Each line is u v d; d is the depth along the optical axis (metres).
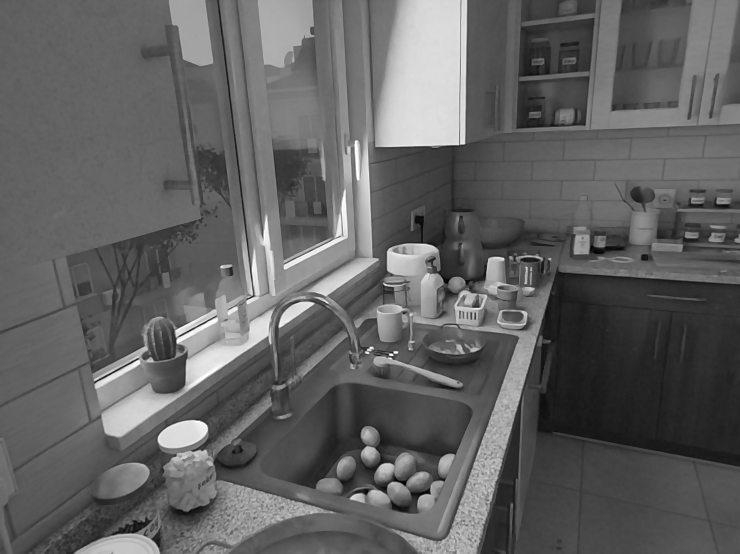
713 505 2.103
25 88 0.410
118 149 0.491
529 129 2.435
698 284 2.094
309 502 0.928
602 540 1.956
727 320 2.091
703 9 2.039
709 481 2.235
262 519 0.899
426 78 1.740
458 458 1.027
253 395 1.266
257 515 0.909
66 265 0.813
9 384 0.748
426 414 1.279
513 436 1.516
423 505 1.110
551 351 1.966
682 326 2.155
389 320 1.552
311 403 1.251
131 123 0.503
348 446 1.362
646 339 2.233
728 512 2.066
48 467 0.814
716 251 2.346
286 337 1.427
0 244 0.401
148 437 0.996
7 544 0.725
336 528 0.864
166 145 0.545
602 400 2.386
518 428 1.630
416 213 2.364
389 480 1.213
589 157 2.641
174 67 0.496
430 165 2.536
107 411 0.978
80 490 0.871
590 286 2.261
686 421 2.267
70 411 0.840
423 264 1.798
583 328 2.325
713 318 2.109
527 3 2.466
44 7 0.419
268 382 1.322
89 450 0.879
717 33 2.043
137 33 0.502
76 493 0.865
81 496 0.872
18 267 0.415
